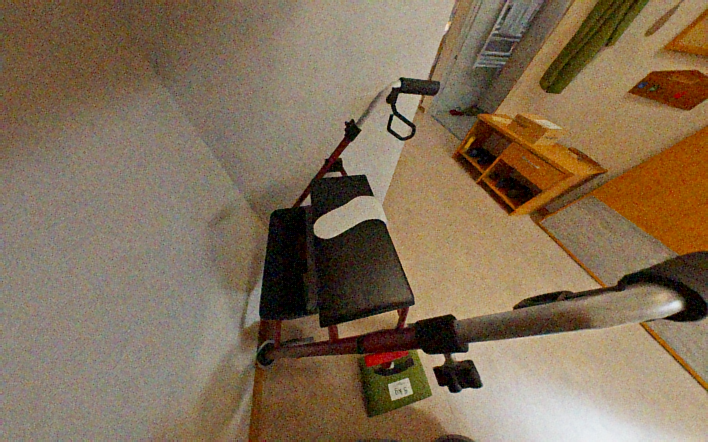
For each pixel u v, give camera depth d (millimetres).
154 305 302
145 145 322
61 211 203
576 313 112
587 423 612
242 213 690
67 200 209
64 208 206
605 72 932
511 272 993
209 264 461
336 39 380
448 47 1970
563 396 659
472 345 756
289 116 494
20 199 173
